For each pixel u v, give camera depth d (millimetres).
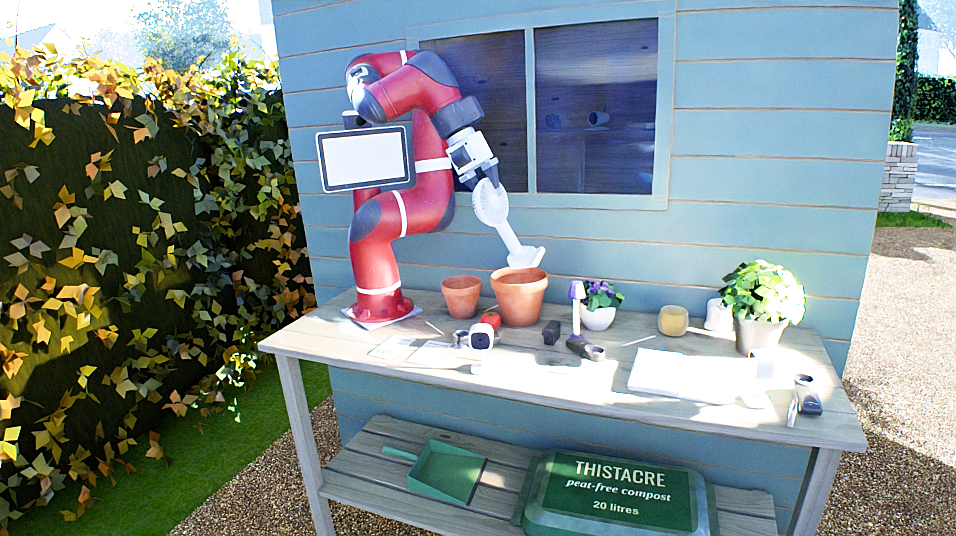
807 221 1214
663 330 1315
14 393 1698
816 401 938
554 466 1520
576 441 1722
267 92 2886
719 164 1259
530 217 1515
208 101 2286
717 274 1352
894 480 1807
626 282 1463
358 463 1744
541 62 2505
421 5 1429
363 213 1362
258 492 2073
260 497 2039
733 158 1241
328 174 1370
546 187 2713
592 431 1680
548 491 1422
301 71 1666
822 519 1698
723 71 1183
